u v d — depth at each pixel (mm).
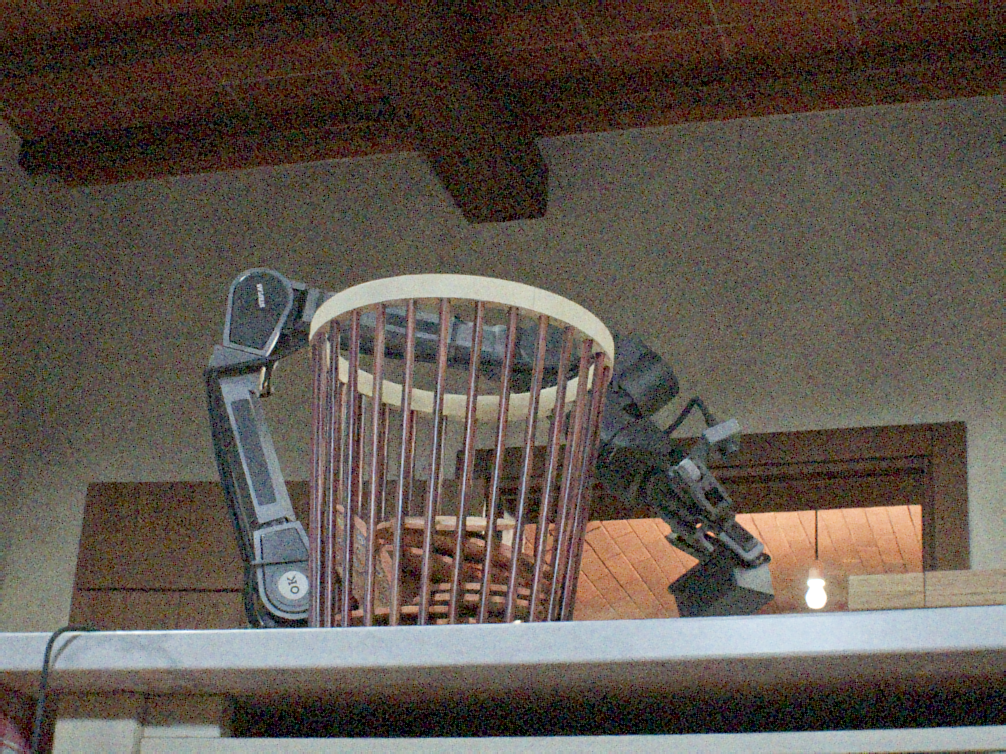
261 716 1482
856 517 6131
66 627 1382
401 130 4648
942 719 1377
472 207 4660
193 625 4345
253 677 1370
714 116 4640
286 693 1408
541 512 1477
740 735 1296
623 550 6222
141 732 1426
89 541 4463
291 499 4430
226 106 4724
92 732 1430
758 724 1414
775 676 1287
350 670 1334
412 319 1496
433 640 1317
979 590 1222
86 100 4730
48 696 1471
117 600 4405
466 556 1493
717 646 1258
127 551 4434
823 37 4300
